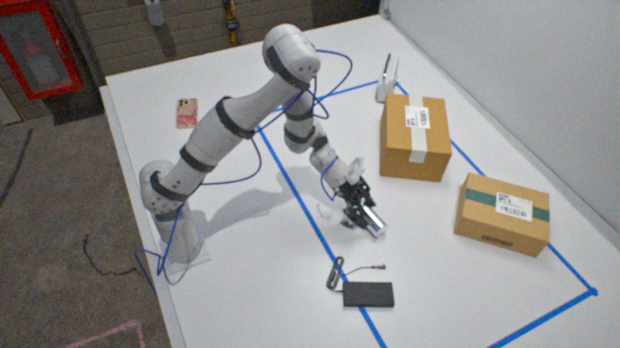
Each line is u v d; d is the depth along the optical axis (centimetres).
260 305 113.4
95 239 214.7
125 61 264.7
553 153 146.0
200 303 113.0
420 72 181.0
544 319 114.5
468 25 162.4
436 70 182.4
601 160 131.0
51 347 181.2
